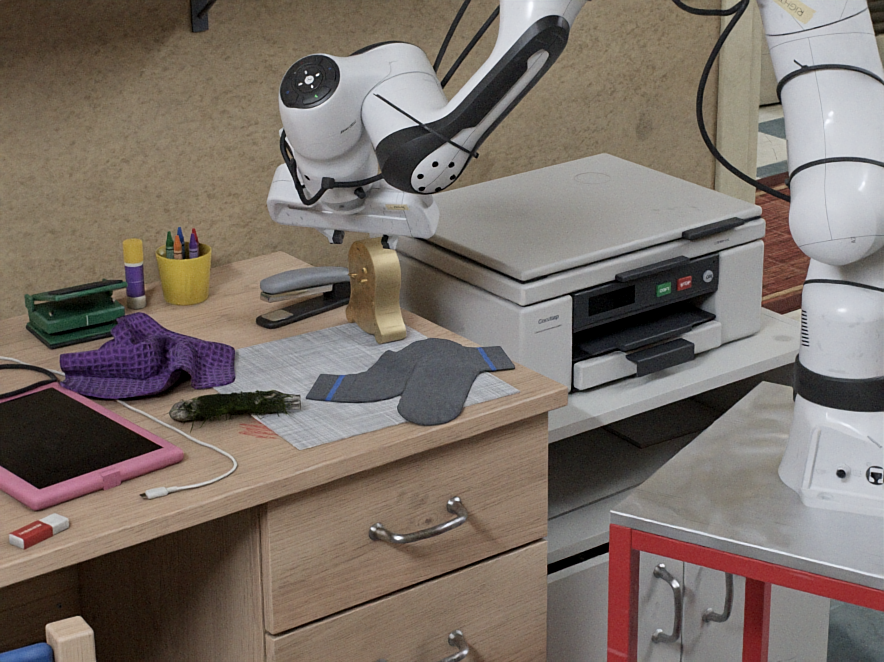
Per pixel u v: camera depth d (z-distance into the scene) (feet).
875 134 7.508
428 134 7.724
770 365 9.853
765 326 10.195
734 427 8.589
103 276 9.514
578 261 9.261
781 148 19.812
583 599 9.455
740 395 10.611
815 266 7.945
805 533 7.736
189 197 9.664
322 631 8.153
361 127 7.998
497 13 8.044
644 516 7.874
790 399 8.838
